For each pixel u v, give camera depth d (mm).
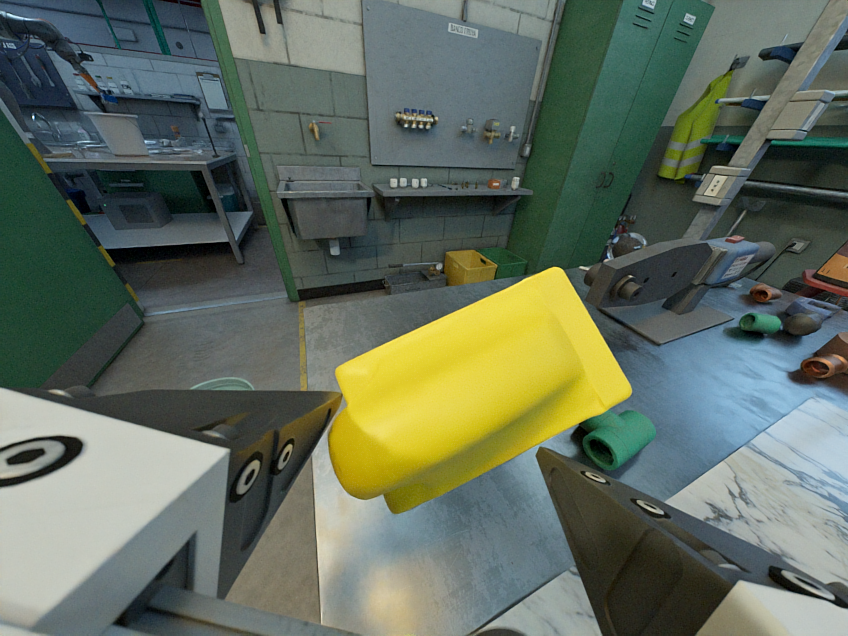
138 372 1388
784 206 1832
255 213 3537
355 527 201
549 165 1952
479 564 187
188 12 4423
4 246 1032
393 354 112
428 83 1589
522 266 2242
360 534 198
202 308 1904
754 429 295
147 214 2531
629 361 381
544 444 267
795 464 259
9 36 1640
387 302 479
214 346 1586
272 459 57
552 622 164
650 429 252
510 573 184
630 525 60
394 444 74
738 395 337
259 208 3520
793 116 532
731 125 1989
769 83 1791
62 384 1158
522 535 203
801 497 233
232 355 1532
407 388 85
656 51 1577
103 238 2313
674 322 466
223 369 1440
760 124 579
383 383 98
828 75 1585
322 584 174
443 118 1726
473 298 510
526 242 2312
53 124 2798
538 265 2244
